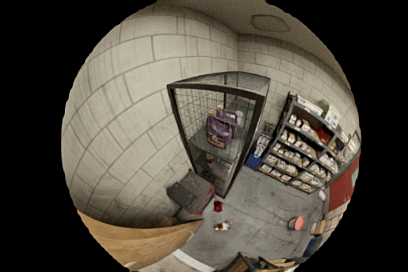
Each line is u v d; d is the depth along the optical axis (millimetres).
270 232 965
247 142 434
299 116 1059
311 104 581
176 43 347
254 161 1814
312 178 1049
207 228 1219
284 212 1181
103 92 173
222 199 1615
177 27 244
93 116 165
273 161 1537
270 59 800
